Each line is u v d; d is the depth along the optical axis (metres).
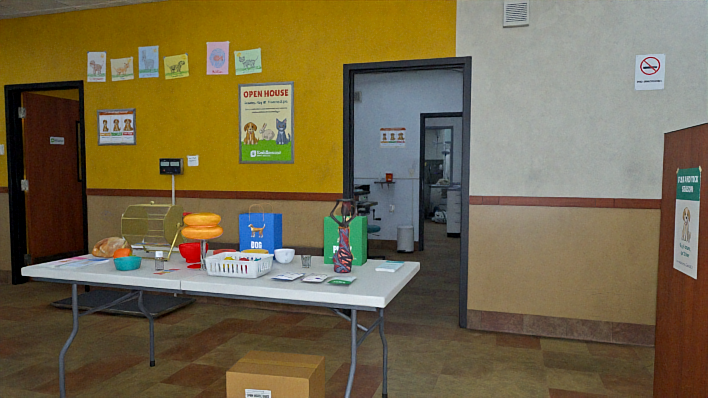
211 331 3.732
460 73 7.179
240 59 4.276
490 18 3.654
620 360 3.197
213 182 4.429
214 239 4.462
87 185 4.848
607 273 3.525
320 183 4.128
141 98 4.601
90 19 4.718
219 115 4.370
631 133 3.427
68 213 5.732
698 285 1.881
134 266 2.356
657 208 3.395
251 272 2.174
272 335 3.648
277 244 2.675
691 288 1.952
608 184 3.489
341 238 2.343
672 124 3.351
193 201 4.501
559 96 3.548
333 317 4.102
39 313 4.175
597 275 3.545
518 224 3.683
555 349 3.389
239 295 2.089
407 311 4.287
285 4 4.124
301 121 4.145
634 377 2.934
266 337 3.604
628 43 3.399
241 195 4.338
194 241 4.523
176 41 4.453
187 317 4.082
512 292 3.725
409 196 7.508
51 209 5.518
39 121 5.353
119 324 3.890
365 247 2.559
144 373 2.958
